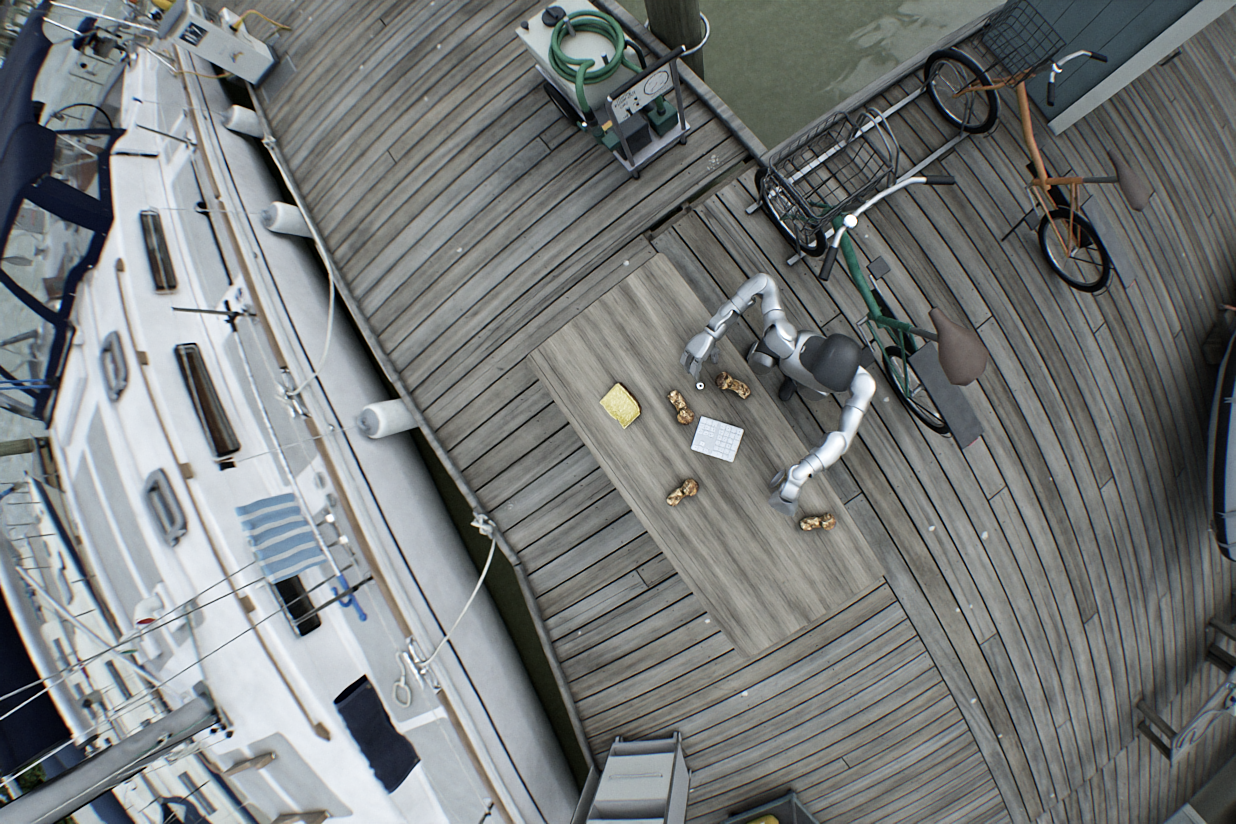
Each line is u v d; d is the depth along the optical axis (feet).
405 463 9.759
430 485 10.664
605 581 8.572
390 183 9.085
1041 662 6.791
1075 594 6.616
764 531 5.196
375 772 5.455
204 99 9.103
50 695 3.661
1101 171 6.049
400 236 9.080
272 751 6.859
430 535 9.272
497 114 8.527
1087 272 6.358
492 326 8.743
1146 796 5.356
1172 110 5.109
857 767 7.709
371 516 7.906
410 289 9.078
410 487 9.437
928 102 6.859
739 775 8.239
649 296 5.323
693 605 8.261
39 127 4.973
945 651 7.293
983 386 7.013
